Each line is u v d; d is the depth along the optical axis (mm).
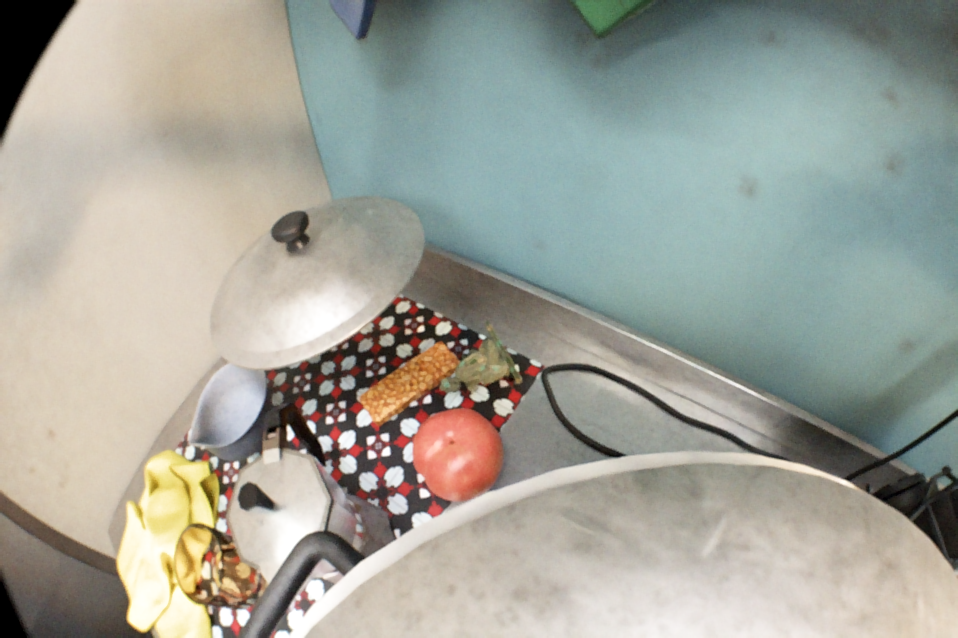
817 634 65
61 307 129
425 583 87
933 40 89
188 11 118
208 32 167
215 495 289
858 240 222
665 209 294
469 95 287
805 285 275
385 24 246
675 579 84
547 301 419
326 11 242
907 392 278
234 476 309
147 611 164
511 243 413
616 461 132
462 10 218
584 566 89
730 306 333
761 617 72
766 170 227
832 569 83
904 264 209
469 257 468
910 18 89
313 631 74
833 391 333
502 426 387
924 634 61
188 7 114
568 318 423
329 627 76
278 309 244
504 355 377
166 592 189
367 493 329
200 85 208
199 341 374
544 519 102
